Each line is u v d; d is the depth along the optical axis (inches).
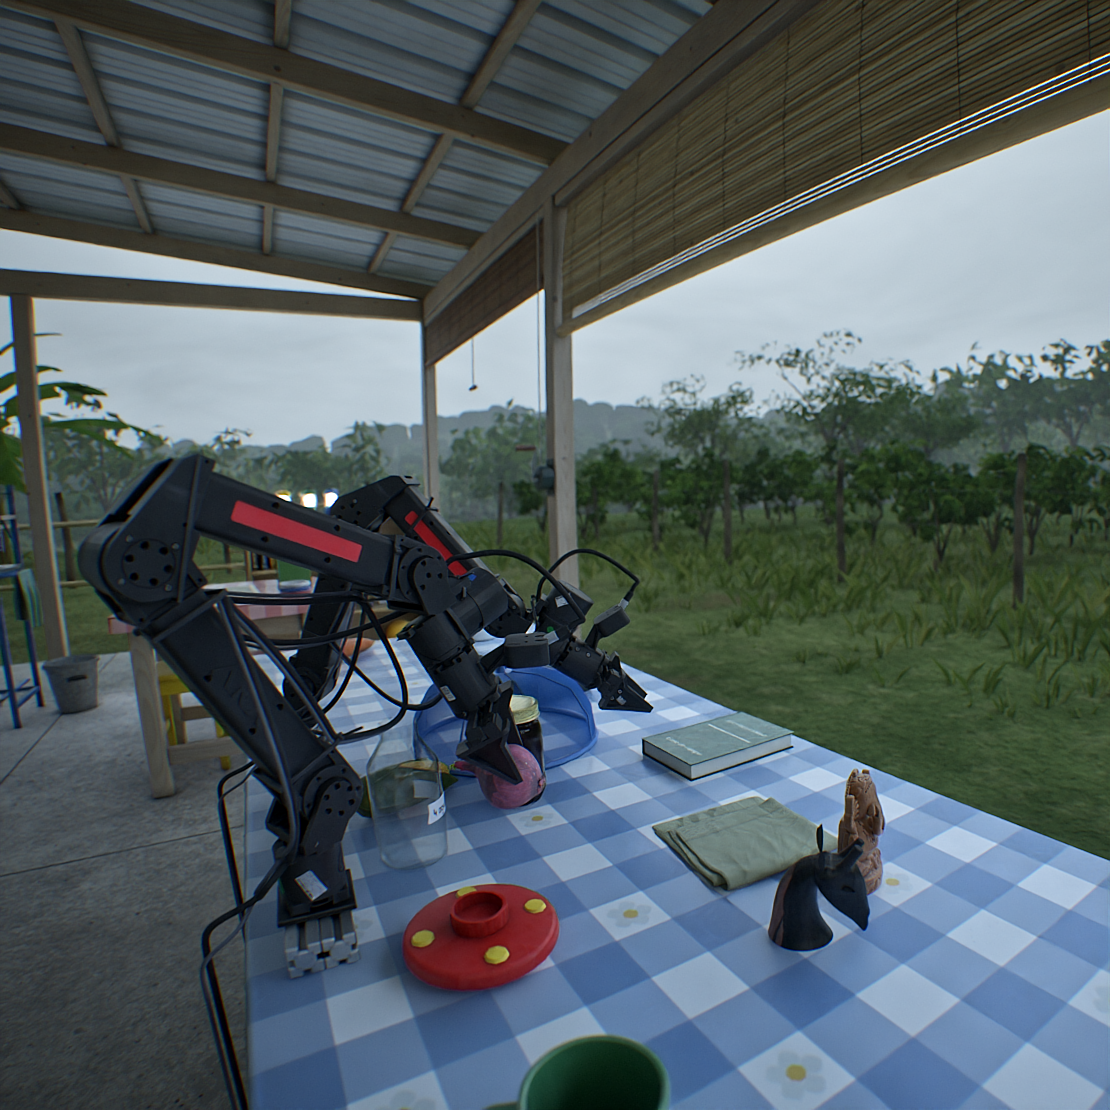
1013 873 26.50
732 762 38.81
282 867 21.38
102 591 17.52
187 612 18.54
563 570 109.13
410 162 112.86
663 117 75.78
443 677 27.00
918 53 46.92
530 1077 13.13
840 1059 17.60
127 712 130.18
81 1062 45.62
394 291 171.02
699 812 33.06
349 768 23.20
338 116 97.49
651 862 28.64
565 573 109.38
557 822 32.25
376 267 162.34
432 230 133.51
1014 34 40.83
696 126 72.27
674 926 24.09
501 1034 18.60
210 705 19.62
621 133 82.75
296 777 21.43
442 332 162.59
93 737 115.38
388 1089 16.38
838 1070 17.21
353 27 77.16
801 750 41.09
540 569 28.42
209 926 20.87
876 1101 16.11
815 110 56.24
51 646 133.68
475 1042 18.24
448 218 137.73
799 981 20.94
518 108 96.42
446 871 27.55
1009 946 21.98
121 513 18.82
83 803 89.18
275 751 17.52
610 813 33.26
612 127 84.23
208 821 86.24
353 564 23.29
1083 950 21.40
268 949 21.79
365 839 29.93
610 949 22.74
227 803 91.91
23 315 125.05
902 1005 19.58
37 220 124.92
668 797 35.05
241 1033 50.19
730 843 29.57
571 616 37.76
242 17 74.54
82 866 73.03
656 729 45.24
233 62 75.12
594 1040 14.25
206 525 18.91
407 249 155.22
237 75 87.35
